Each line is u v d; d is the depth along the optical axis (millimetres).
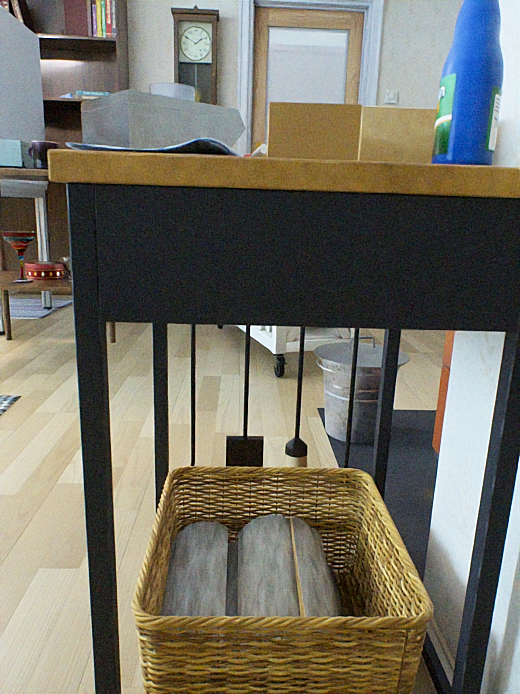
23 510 1125
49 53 3671
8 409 1661
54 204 3493
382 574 780
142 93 2673
